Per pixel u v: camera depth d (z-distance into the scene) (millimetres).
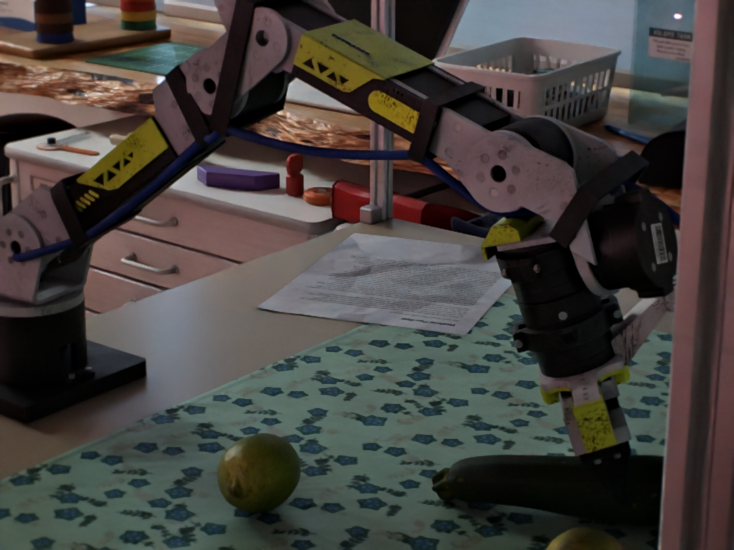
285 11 1260
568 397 1195
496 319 1672
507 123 1222
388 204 1998
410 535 1233
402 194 2462
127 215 1428
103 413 1445
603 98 2543
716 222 405
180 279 2542
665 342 1614
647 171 2168
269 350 1589
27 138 2934
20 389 1453
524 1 2756
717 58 390
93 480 1317
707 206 401
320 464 1348
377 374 1531
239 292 1746
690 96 397
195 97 1292
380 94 1203
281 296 1733
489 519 1258
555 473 1243
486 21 2813
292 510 1270
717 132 397
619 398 1482
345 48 1223
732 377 408
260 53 1249
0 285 1458
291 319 1670
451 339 1618
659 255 1155
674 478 425
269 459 1239
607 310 1200
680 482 424
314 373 1533
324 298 1729
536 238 1181
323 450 1373
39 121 2983
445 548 1214
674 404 420
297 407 1458
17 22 3182
